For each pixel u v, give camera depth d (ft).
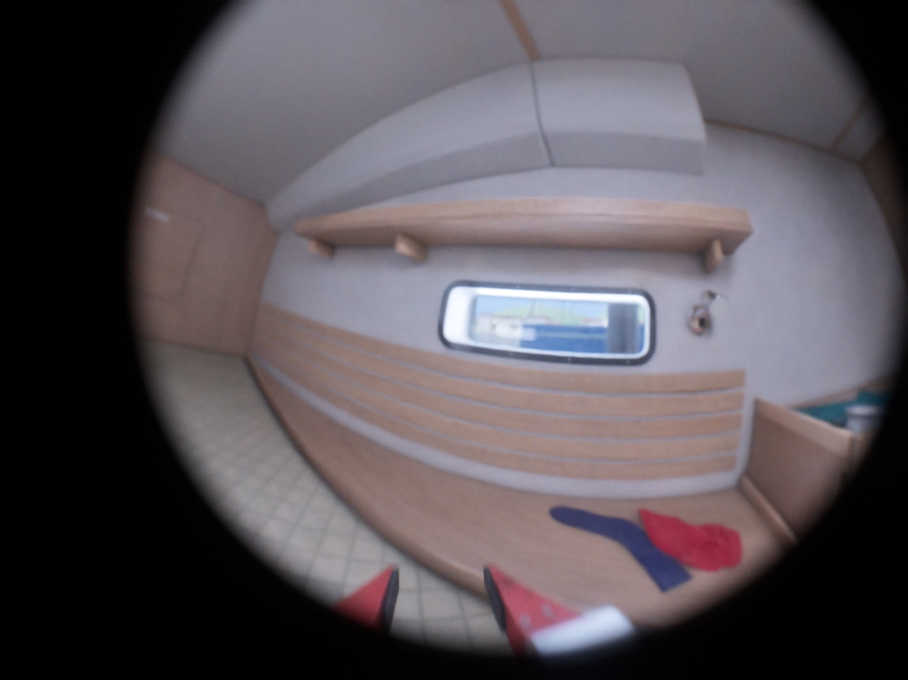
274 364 2.197
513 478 1.435
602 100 1.842
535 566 0.646
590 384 1.574
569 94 1.899
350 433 1.677
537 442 1.494
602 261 1.883
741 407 1.232
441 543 0.739
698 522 0.781
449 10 1.359
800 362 1.193
